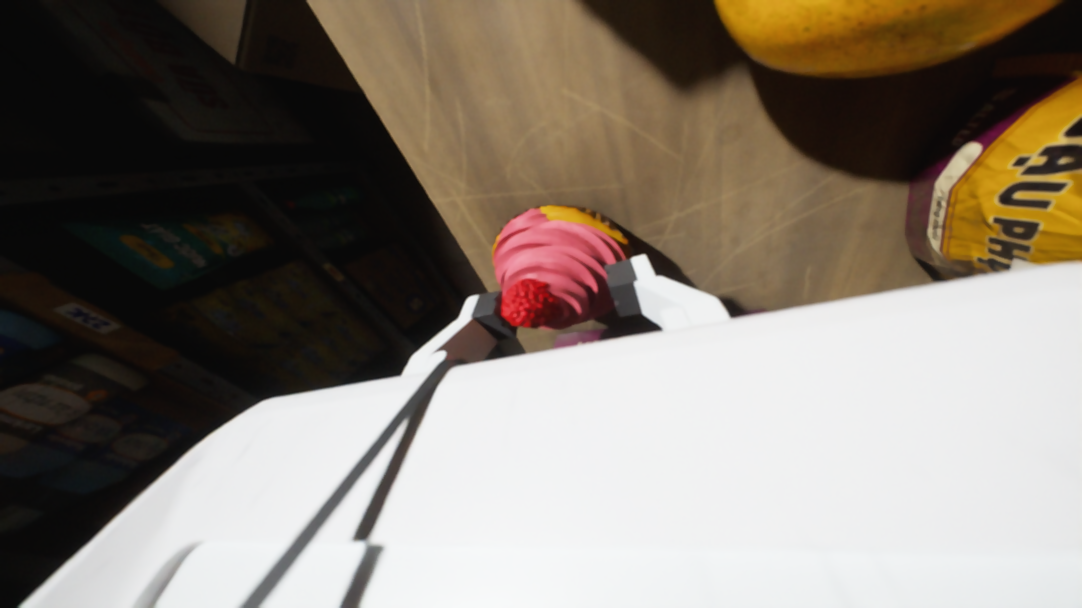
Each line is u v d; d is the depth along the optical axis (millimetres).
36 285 434
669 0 85
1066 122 67
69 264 652
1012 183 75
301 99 872
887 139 99
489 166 125
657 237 136
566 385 53
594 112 106
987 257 88
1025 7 52
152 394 584
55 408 450
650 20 88
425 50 102
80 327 461
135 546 56
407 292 1148
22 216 602
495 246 122
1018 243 78
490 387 58
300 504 52
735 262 138
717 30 88
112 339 486
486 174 128
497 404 55
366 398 69
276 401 82
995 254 85
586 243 98
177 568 53
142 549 55
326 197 901
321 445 62
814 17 57
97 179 500
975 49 61
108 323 485
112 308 694
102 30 569
